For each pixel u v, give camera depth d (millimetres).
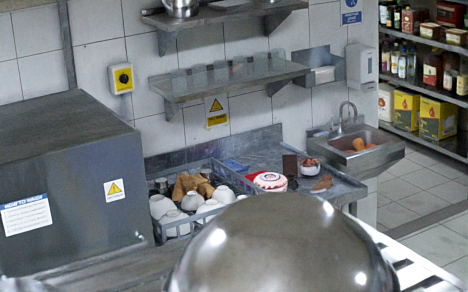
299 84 3562
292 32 3524
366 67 3647
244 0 3145
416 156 5642
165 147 3360
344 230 961
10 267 2343
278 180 3040
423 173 5325
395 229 4537
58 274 2449
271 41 3477
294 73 3252
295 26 3521
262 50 3467
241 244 927
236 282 904
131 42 3102
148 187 3285
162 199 2972
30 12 2822
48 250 2400
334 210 995
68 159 2336
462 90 5113
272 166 3430
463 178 5192
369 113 3961
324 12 3585
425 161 5536
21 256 2353
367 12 3729
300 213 984
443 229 4486
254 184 3018
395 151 3649
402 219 4659
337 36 3676
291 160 3254
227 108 3469
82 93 2918
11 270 2348
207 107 3408
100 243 2499
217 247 947
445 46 5076
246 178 3301
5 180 2241
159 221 2844
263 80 3177
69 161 2340
